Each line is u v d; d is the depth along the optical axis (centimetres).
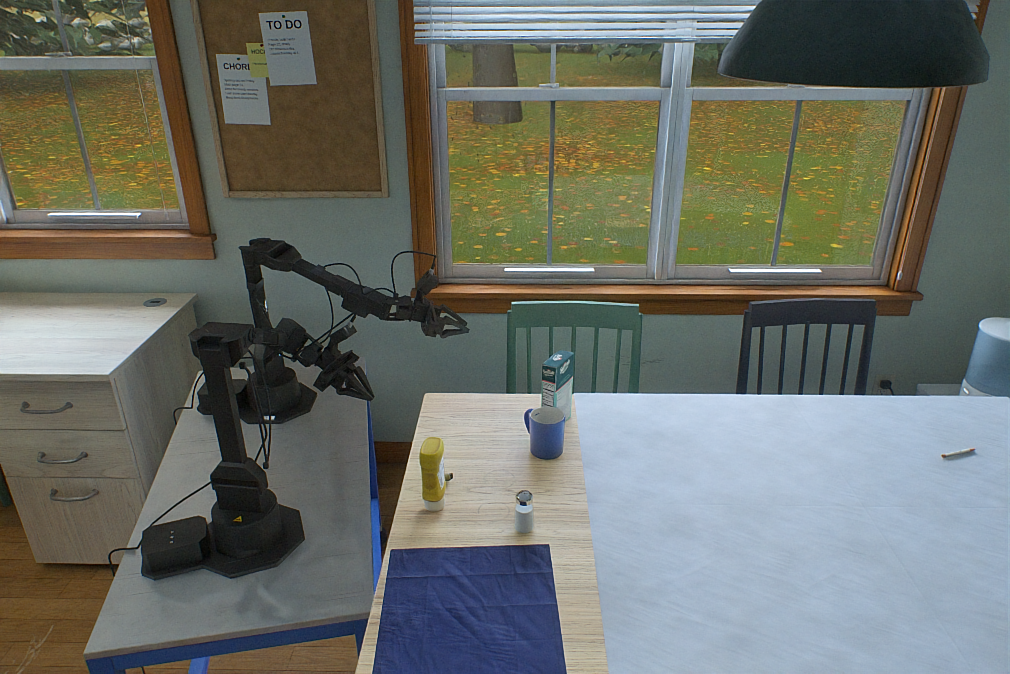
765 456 162.5
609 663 112.3
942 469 157.7
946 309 256.2
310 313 263.2
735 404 183.2
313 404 192.9
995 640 116.0
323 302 261.2
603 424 174.9
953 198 239.5
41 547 231.8
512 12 214.0
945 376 267.5
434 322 171.7
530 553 134.6
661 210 248.0
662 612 121.6
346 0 217.5
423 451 139.7
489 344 266.6
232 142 236.3
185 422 185.1
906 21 94.6
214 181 243.4
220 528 137.3
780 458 161.8
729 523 141.9
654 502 147.9
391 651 114.6
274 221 248.8
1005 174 235.8
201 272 257.4
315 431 180.9
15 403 209.0
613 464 160.0
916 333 260.4
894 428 172.7
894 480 154.2
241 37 222.7
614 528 140.8
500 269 260.3
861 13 95.7
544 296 253.2
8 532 252.9
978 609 121.8
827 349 217.1
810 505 146.8
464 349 267.8
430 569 130.9
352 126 233.2
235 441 133.9
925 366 265.9
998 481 153.7
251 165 239.4
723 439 168.8
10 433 213.5
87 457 216.4
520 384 273.4
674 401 184.7
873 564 131.6
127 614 127.5
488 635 117.4
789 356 265.6
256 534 138.1
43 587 229.2
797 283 258.0
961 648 114.6
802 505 146.8
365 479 162.9
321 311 262.7
